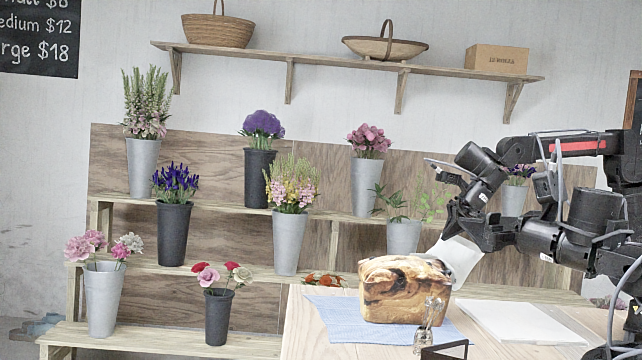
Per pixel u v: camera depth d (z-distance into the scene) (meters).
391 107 3.302
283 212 2.808
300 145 3.307
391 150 3.319
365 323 1.189
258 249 3.361
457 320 1.268
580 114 3.326
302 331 1.113
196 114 3.285
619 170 1.190
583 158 3.352
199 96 3.275
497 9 3.259
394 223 2.783
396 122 3.311
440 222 3.113
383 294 1.181
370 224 3.359
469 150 1.198
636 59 3.301
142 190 3.002
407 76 3.096
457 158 1.223
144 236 3.341
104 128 3.276
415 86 3.293
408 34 3.263
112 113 3.275
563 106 3.320
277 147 3.305
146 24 3.231
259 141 2.981
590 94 3.316
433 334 1.158
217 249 3.357
